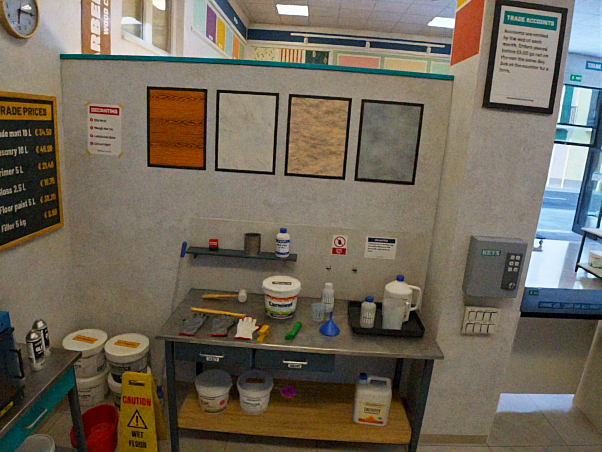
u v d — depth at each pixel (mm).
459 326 2338
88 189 2567
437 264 2454
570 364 2875
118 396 2555
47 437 1821
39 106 2197
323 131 2450
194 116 2441
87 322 2803
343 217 2581
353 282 2657
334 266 2632
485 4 1921
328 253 2611
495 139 2076
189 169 2525
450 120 2385
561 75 1988
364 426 2409
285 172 2511
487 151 2092
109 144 2492
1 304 2008
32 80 2132
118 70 2384
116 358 2462
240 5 7130
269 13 7562
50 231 2422
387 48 8475
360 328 2228
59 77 2378
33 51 2109
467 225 2190
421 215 2569
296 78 2382
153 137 2476
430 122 2429
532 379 2909
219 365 2861
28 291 2233
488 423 2506
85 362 2511
